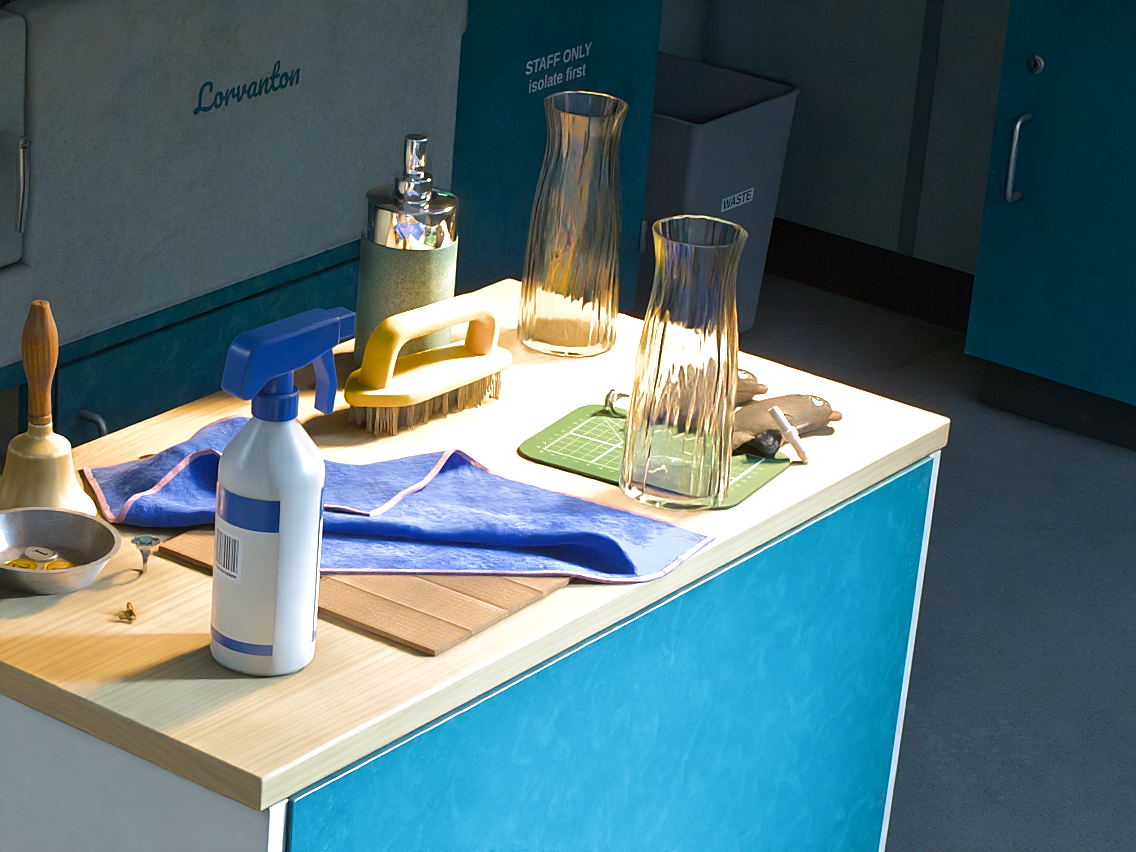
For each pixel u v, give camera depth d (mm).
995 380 5067
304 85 4160
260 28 4062
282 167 4176
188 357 4163
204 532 2362
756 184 5199
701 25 5533
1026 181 4870
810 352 5268
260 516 2121
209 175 4072
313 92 4178
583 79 4779
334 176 4263
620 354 2722
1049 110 4811
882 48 5332
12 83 3759
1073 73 4767
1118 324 4832
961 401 5099
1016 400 5051
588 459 2512
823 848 2666
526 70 4664
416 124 4363
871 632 2615
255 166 4135
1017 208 4892
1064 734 4090
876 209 5424
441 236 2608
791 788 2589
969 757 4027
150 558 2331
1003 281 4943
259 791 2047
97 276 3970
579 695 2296
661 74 5369
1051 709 4151
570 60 4740
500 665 2213
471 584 2298
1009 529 4659
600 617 2294
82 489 2436
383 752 2131
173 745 2087
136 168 3965
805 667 2545
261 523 2123
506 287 2859
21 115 3786
